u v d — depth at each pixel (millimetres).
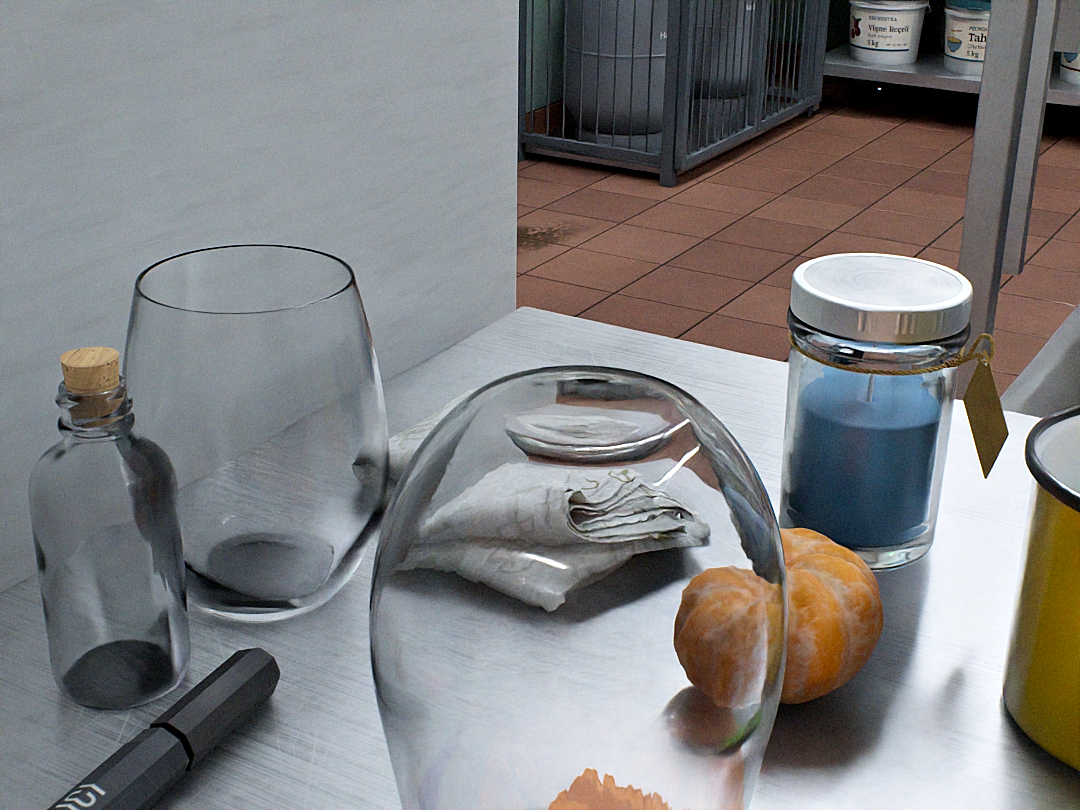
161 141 556
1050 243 3346
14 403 523
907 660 478
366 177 666
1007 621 499
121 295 555
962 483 590
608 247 3275
